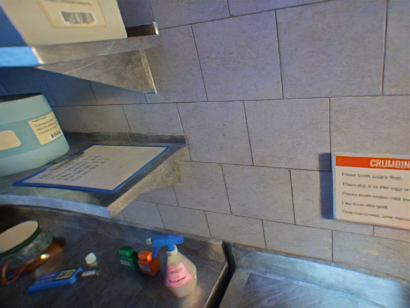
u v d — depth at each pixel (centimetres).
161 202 91.1
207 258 91.6
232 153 70.7
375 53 48.5
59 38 46.0
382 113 52.5
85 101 83.2
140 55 67.1
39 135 71.5
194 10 57.6
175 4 58.6
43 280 93.6
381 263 68.2
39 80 86.8
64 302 87.0
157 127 76.6
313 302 72.5
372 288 70.0
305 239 74.2
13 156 68.7
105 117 82.9
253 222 78.9
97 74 55.4
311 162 63.1
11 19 41.2
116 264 95.5
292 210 71.5
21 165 70.0
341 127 56.8
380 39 47.3
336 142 58.6
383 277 67.7
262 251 80.4
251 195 74.6
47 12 44.6
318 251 74.4
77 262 99.9
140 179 57.5
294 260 76.3
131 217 102.1
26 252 98.5
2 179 68.2
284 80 56.9
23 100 68.5
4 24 42.2
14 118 67.3
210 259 91.2
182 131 73.8
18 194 59.2
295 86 56.6
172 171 79.7
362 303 71.7
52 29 45.1
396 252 65.2
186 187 83.2
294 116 59.6
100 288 87.8
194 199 84.2
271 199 72.6
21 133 68.5
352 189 61.4
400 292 67.1
